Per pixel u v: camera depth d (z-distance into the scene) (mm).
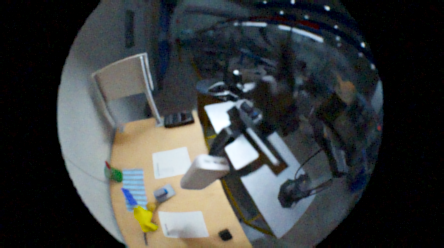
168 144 509
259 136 160
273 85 65
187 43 6059
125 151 390
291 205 304
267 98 78
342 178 695
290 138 1629
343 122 1516
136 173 330
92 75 174
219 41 2617
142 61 317
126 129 495
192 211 279
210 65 3448
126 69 302
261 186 426
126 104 675
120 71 288
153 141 498
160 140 515
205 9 7883
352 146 995
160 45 1907
